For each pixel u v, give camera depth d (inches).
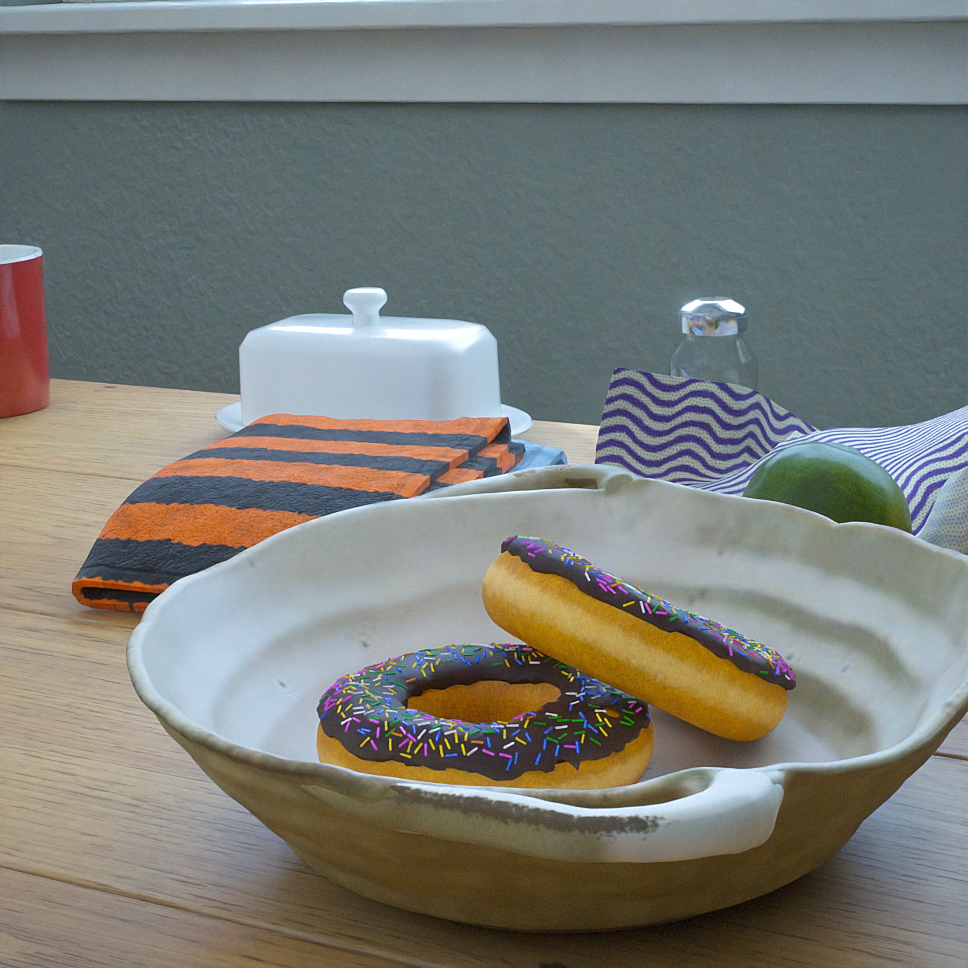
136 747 28.12
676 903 21.56
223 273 69.51
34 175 72.42
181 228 69.89
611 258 62.37
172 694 23.79
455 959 21.89
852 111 57.65
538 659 25.62
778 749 25.60
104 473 43.29
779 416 42.31
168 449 45.22
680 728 26.49
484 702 25.60
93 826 25.60
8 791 26.78
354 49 64.36
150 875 24.17
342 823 20.61
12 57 70.99
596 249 62.54
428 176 64.74
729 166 59.81
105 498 41.27
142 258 71.01
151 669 23.67
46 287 73.41
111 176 70.78
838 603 27.06
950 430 37.20
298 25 63.39
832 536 27.68
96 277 72.20
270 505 34.20
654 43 59.49
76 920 23.09
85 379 73.59
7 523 39.67
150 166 69.88
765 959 21.66
